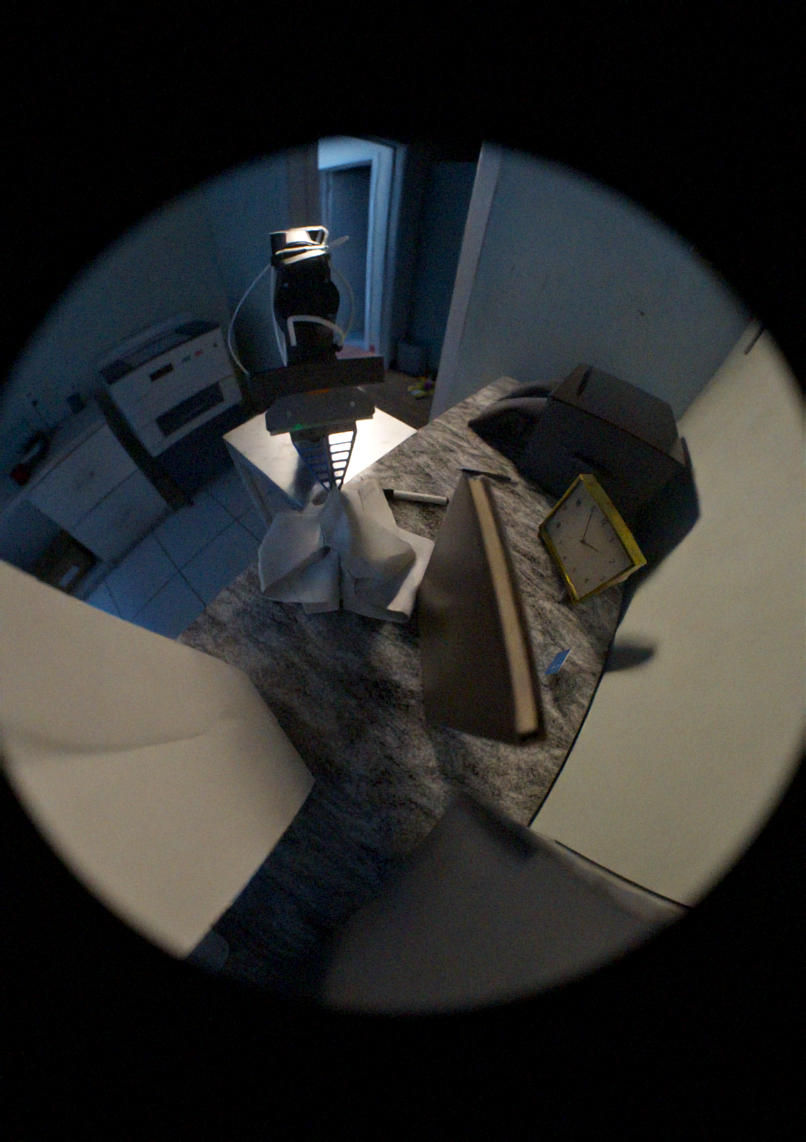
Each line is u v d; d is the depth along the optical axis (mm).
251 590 374
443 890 129
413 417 2063
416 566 396
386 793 276
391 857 239
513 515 482
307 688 324
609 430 357
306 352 237
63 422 776
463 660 186
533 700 121
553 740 315
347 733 305
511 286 549
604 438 372
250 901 186
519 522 476
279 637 349
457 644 200
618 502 430
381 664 347
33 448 621
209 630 341
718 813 87
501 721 125
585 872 72
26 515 813
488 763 299
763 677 115
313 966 110
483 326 699
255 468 558
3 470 577
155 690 128
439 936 90
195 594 1257
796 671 84
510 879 100
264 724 242
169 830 70
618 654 361
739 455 240
